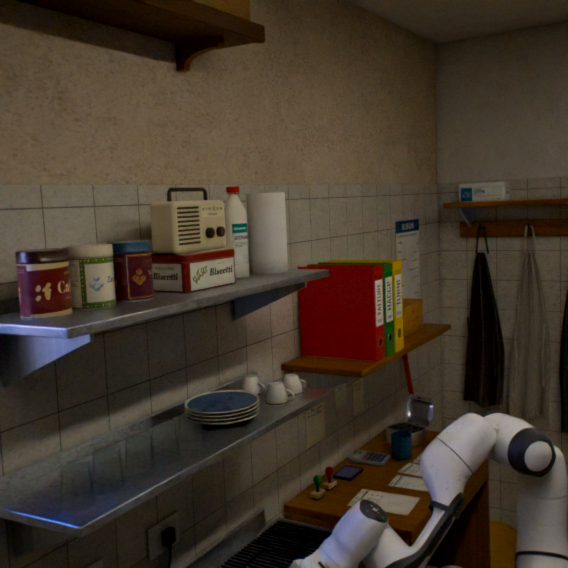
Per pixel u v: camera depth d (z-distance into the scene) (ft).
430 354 12.324
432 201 12.261
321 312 8.196
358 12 9.620
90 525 4.393
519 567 5.610
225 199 7.092
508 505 12.517
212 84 6.892
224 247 6.471
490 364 12.224
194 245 5.786
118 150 5.832
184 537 6.653
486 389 12.263
